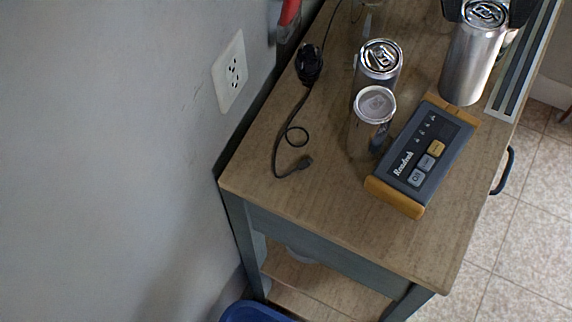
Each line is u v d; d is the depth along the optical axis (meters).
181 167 0.727
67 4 0.399
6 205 0.432
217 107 0.754
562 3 0.944
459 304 1.629
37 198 0.465
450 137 0.805
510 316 1.615
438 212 0.798
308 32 0.925
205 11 0.601
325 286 1.234
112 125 0.524
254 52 0.797
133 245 0.692
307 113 0.864
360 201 0.805
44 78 0.410
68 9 0.402
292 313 1.621
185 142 0.703
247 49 0.766
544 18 0.924
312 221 0.793
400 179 0.779
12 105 0.391
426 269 0.765
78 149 0.490
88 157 0.510
